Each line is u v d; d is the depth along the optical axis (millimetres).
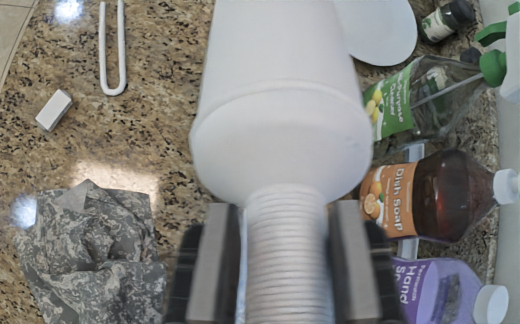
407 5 530
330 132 102
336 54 121
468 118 476
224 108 106
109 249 319
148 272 331
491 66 262
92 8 372
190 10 415
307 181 108
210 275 75
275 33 117
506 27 253
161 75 390
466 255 428
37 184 323
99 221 318
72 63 356
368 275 73
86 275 297
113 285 305
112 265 311
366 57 475
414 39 517
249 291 97
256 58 111
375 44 496
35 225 306
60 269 309
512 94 243
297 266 93
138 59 384
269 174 107
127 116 370
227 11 138
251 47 115
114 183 354
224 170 112
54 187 330
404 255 459
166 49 397
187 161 385
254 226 104
